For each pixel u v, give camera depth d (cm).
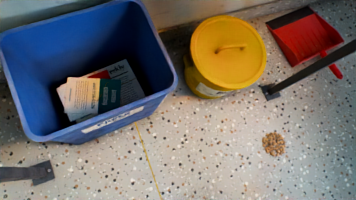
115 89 72.4
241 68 71.8
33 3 53.6
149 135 82.1
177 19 82.6
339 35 101.7
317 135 92.9
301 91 96.8
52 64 67.7
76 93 70.1
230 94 91.3
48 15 58.8
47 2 54.8
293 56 96.0
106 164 77.5
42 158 74.8
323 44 104.4
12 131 75.3
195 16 85.1
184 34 92.4
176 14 79.4
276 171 86.5
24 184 72.2
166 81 60.6
